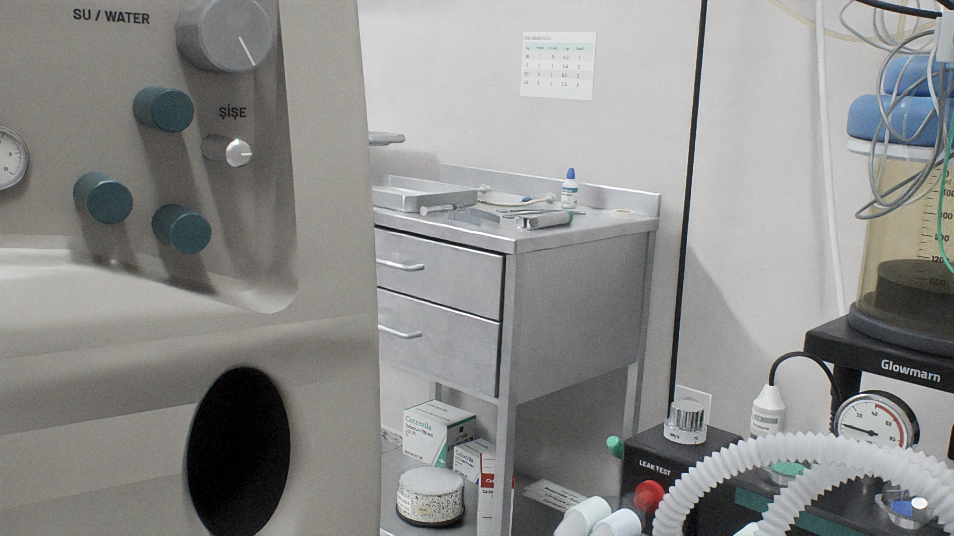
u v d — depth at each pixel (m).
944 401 1.546
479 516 1.859
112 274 0.558
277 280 0.656
